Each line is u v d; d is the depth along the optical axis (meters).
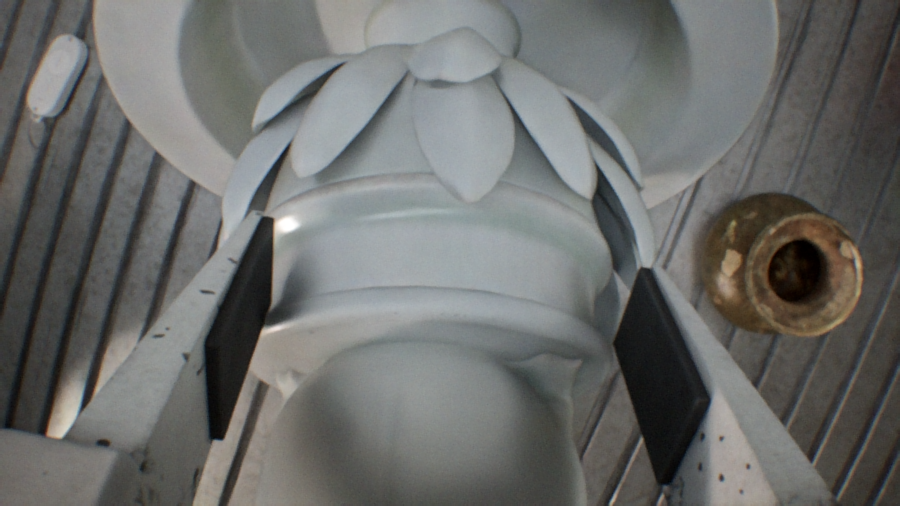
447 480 0.089
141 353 0.072
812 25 0.504
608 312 0.155
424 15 0.148
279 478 0.096
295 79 0.123
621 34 0.163
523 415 0.100
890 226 0.512
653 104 0.170
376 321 0.101
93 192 0.550
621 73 0.176
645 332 0.106
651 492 0.540
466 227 0.108
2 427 0.573
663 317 0.100
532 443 0.098
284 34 0.165
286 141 0.117
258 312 0.102
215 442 0.559
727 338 0.538
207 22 0.150
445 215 0.108
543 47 0.168
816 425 0.527
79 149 0.554
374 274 0.105
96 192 0.550
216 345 0.079
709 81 0.146
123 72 0.146
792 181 0.526
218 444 0.559
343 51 0.171
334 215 0.111
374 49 0.129
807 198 0.515
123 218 0.550
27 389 0.568
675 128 0.162
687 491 0.087
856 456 0.529
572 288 0.116
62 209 0.560
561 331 0.106
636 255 0.136
